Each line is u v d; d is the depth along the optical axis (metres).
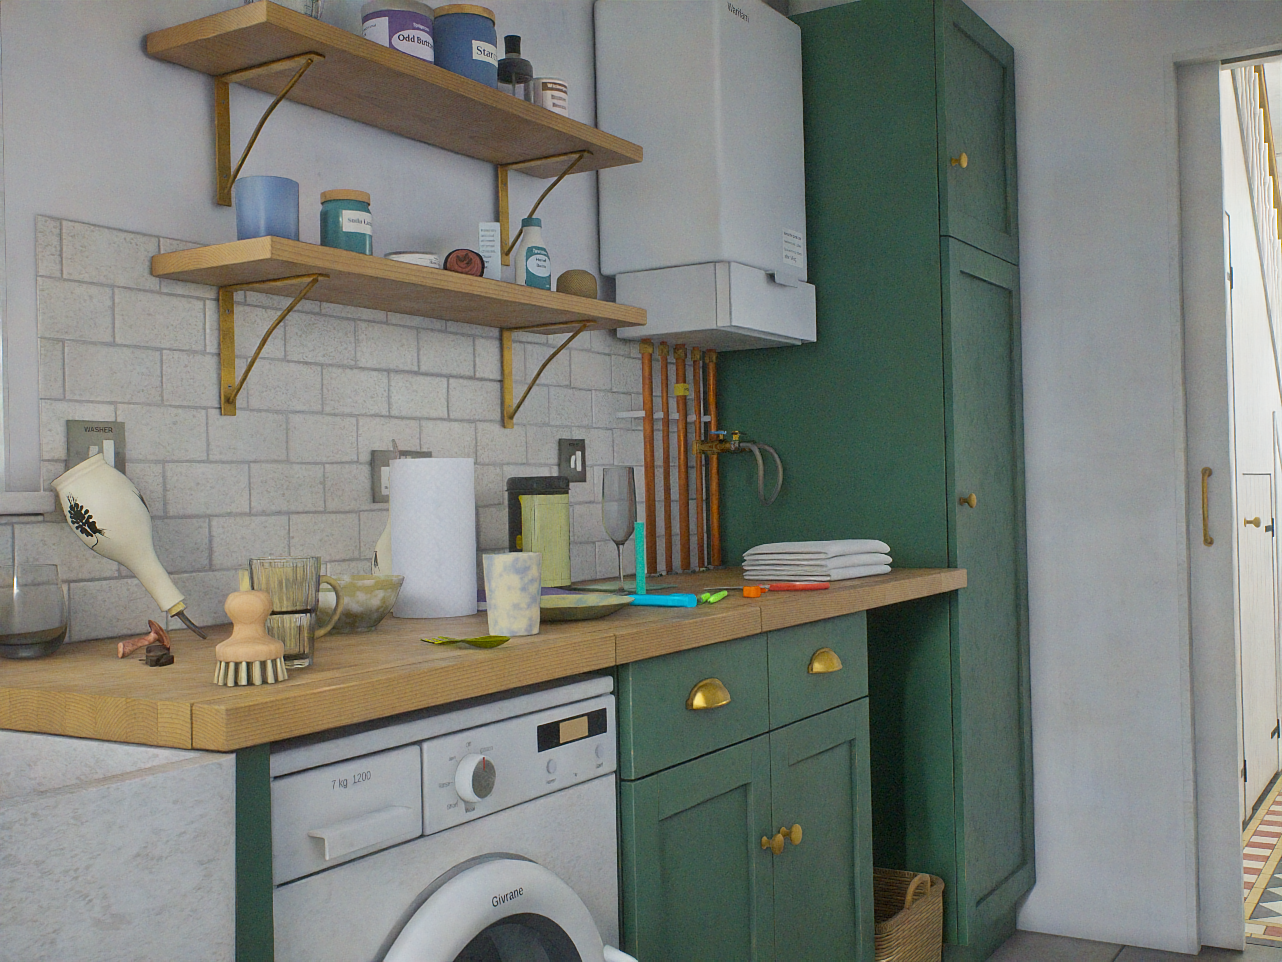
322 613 1.771
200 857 1.127
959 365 2.914
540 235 2.419
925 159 2.904
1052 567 3.296
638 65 2.767
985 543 3.067
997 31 3.357
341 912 1.337
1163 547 3.164
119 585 1.807
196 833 1.123
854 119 2.986
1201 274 3.166
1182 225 3.187
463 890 1.447
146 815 1.082
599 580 2.750
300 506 2.088
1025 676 3.275
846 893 2.358
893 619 2.947
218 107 1.955
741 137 2.749
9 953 0.980
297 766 1.290
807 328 2.959
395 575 1.870
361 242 1.983
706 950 1.934
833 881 2.313
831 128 3.015
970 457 2.992
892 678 2.949
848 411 2.998
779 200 2.892
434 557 1.983
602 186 2.813
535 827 1.612
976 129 3.086
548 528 2.360
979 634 3.015
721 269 2.673
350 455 2.183
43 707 1.295
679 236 2.720
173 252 1.831
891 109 2.942
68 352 1.750
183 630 1.878
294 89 2.026
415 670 1.382
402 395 2.292
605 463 2.819
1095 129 3.237
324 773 1.317
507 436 2.537
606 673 1.780
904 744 2.935
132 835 1.070
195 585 1.913
